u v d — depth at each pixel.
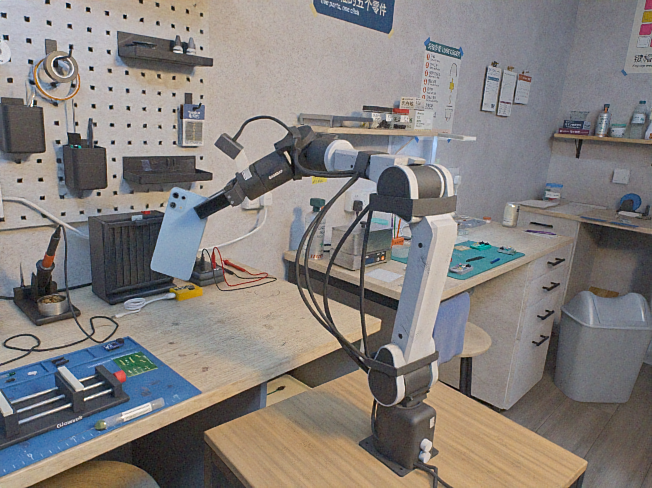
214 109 1.336
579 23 3.070
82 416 0.669
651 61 2.841
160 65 1.177
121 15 1.087
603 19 2.978
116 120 1.130
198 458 1.098
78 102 1.063
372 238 1.493
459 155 2.386
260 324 1.017
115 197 1.170
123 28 1.096
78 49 1.039
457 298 1.487
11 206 1.014
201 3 1.217
